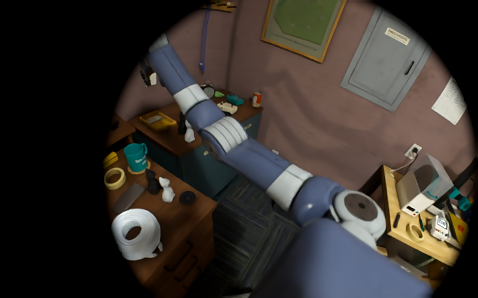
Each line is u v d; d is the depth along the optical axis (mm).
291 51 1078
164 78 327
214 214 1382
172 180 667
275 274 131
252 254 1251
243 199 1583
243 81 1328
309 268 128
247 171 328
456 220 863
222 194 1482
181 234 533
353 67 999
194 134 828
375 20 804
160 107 904
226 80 1363
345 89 1095
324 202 260
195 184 945
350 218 238
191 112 345
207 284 1007
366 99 1080
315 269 129
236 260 1182
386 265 150
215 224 1324
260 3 951
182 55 869
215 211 1405
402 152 1177
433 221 855
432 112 958
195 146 784
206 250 869
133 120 754
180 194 636
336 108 1188
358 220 236
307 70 1114
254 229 1404
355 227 219
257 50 1149
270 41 1070
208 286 1001
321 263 134
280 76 1203
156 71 324
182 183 674
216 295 979
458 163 1042
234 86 1382
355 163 1372
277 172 305
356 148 1298
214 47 1054
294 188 287
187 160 783
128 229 461
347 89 1087
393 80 952
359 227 221
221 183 1272
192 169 854
